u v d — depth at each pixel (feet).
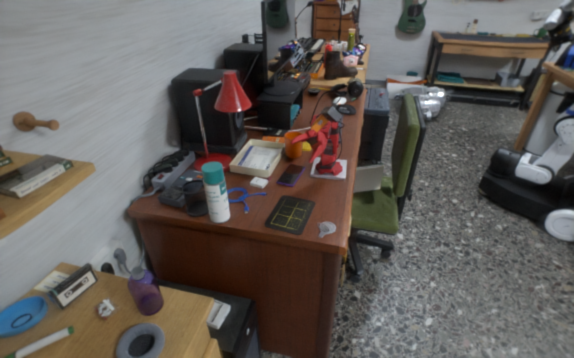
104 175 3.441
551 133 8.998
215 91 4.124
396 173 4.697
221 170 3.111
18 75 2.454
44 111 2.669
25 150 2.560
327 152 3.853
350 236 6.094
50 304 2.588
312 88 6.779
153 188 3.929
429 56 13.768
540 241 6.555
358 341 4.844
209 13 5.179
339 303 5.387
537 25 12.287
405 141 4.255
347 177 4.139
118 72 3.438
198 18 4.875
